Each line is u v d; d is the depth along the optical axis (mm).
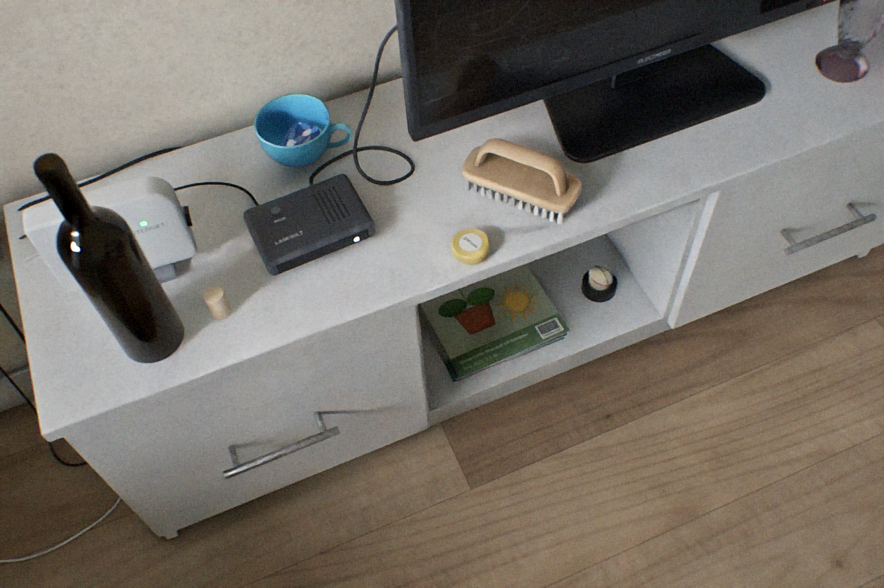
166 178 1191
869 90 1230
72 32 1042
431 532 1362
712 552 1325
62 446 1476
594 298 1496
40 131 1129
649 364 1517
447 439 1452
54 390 1006
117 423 1037
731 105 1211
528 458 1426
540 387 1501
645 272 1480
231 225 1138
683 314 1454
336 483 1416
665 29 1147
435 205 1142
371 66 1268
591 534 1349
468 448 1441
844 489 1373
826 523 1343
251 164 1199
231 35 1133
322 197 1116
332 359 1120
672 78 1247
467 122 1133
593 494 1386
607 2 1067
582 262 1553
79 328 1054
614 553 1330
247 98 1222
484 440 1448
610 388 1494
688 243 1309
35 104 1096
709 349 1529
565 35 1081
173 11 1074
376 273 1082
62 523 1397
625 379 1502
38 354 1035
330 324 1042
